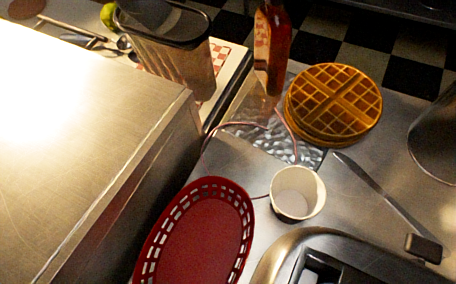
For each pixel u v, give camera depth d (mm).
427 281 248
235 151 532
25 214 344
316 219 463
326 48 1815
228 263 432
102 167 376
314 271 337
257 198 483
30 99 448
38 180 369
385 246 436
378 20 1893
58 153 391
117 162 379
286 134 540
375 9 1545
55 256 319
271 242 452
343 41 1831
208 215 469
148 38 452
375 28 1862
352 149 515
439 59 1701
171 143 445
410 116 537
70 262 321
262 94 588
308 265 319
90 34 527
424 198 465
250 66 684
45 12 778
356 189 480
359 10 1952
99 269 387
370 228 450
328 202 474
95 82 463
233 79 630
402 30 1834
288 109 545
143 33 454
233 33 1947
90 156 386
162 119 415
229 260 434
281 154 521
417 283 248
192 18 466
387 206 463
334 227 455
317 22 1931
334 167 502
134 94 445
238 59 640
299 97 533
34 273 307
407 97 557
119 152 388
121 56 674
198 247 447
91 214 341
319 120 505
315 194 427
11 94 455
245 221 470
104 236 368
